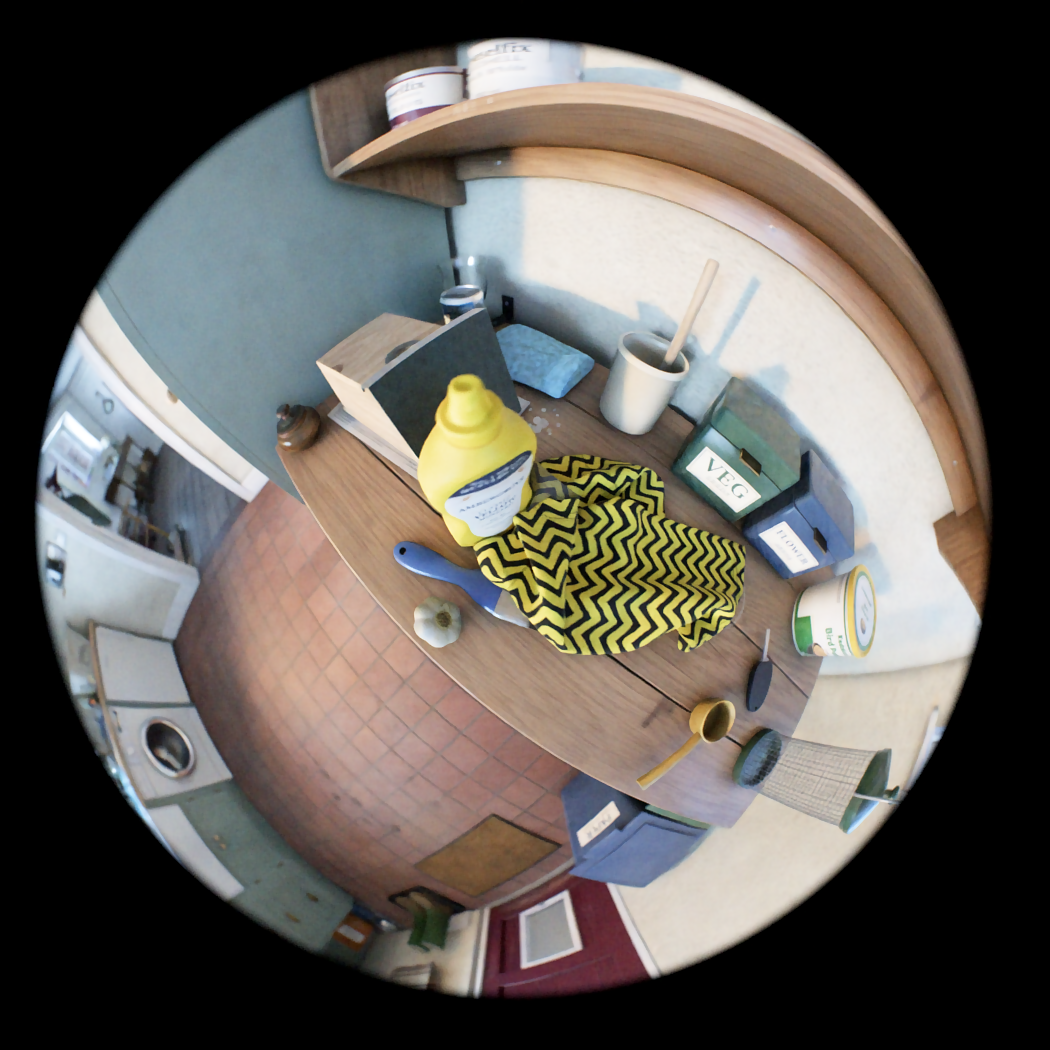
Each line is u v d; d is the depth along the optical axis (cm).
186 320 10.1
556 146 11.3
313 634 101.2
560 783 79.3
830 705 30.5
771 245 9.1
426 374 22.1
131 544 46.5
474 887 47.5
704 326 25.4
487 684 24.5
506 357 38.6
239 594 104.8
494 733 89.2
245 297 16.3
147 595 58.6
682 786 18.2
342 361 25.2
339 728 84.9
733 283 17.5
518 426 17.8
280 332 25.4
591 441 35.1
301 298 24.2
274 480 41.2
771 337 18.9
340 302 30.3
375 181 14.1
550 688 24.3
